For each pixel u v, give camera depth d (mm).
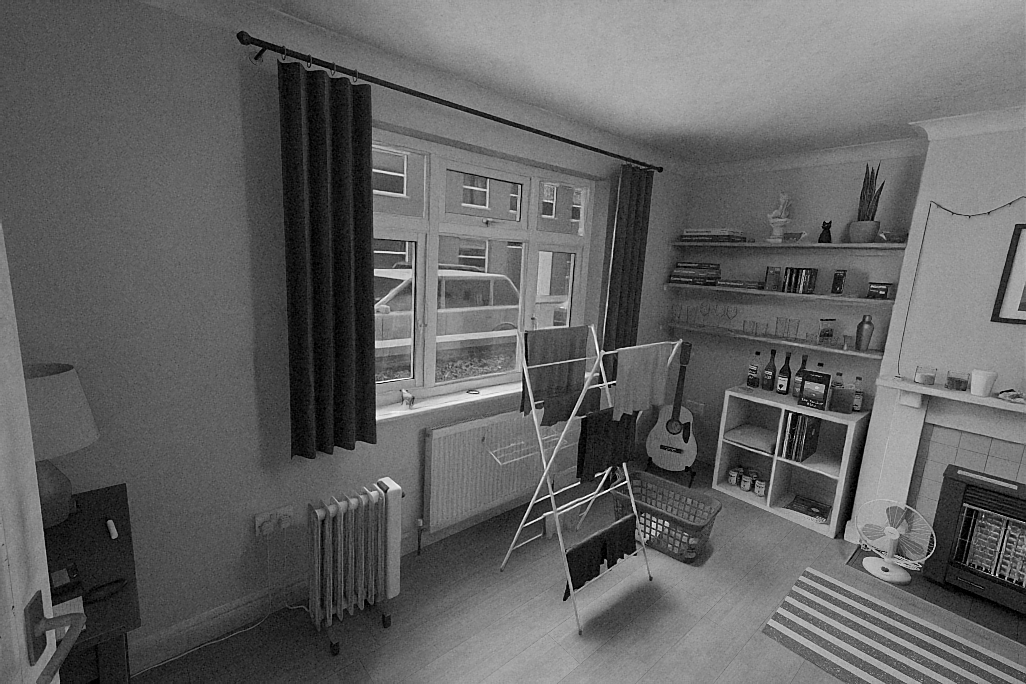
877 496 2748
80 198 1472
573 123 2734
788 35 1633
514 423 2791
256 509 1978
